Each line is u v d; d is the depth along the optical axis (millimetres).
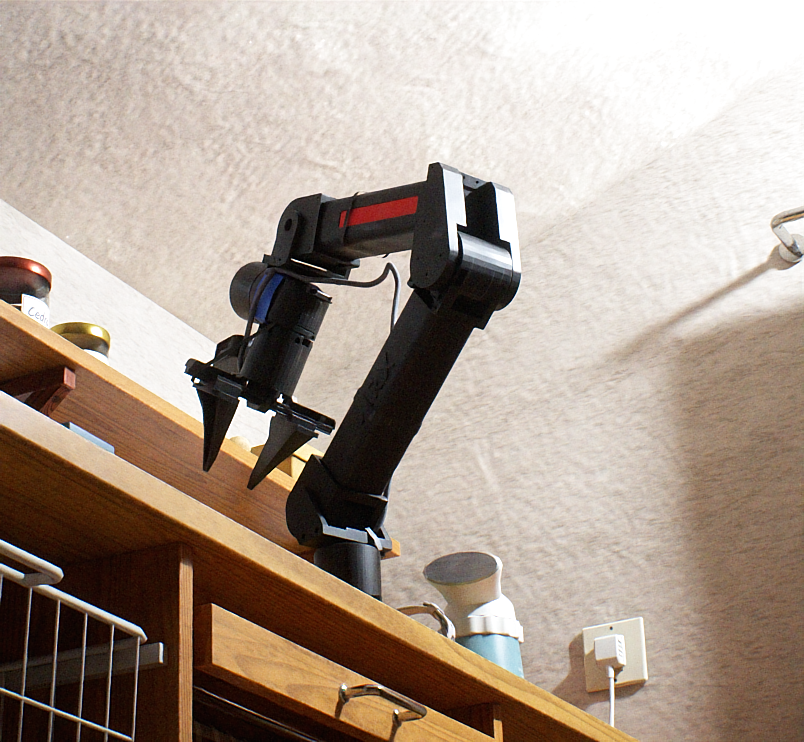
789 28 2872
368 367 3076
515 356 2964
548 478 2859
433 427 2981
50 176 2573
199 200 2705
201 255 2789
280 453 2125
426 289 1924
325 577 1825
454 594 2416
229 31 2497
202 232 2755
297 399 3113
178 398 2820
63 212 2630
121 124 2550
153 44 2469
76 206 2631
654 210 2952
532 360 2948
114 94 2507
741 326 2812
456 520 2901
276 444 2135
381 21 2577
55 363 2264
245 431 2955
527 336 2968
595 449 2843
